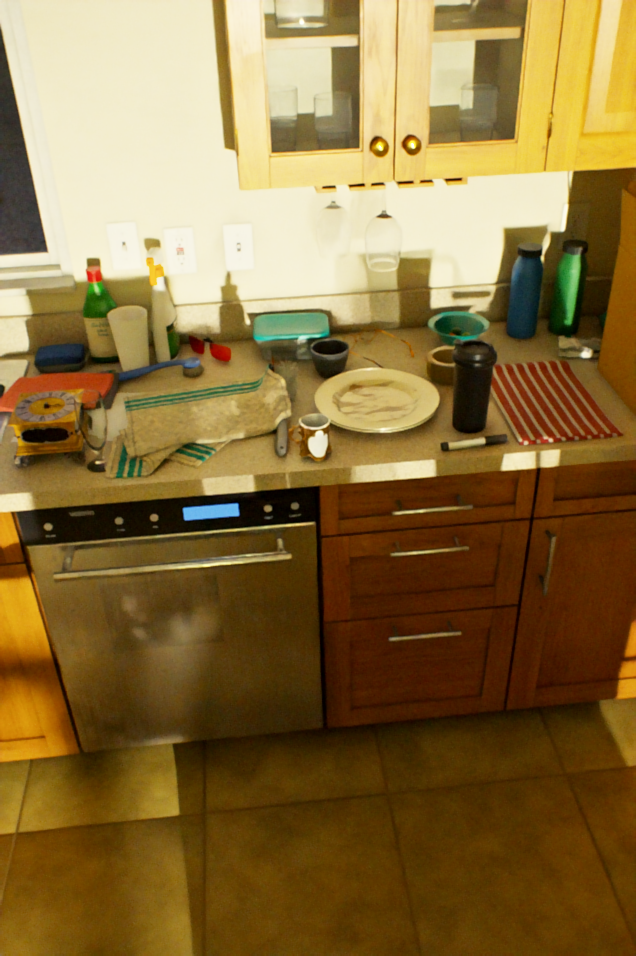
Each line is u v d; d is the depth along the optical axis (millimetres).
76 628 1875
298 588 1876
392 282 2152
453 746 2231
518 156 1686
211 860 1987
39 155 1940
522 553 1894
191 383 1988
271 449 1740
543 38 1570
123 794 2140
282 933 1842
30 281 2074
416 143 1621
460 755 2207
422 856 1980
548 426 1771
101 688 1987
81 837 2045
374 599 1926
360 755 2217
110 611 1857
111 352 2070
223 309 2125
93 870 1975
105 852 2011
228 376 2011
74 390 1765
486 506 1813
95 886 1942
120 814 2094
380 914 1870
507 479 1784
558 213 2095
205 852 2006
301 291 2140
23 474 1691
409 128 1635
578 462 1731
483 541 1863
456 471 1712
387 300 2156
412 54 1563
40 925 1872
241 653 1970
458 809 2078
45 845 2031
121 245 2024
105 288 2009
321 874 1950
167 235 2022
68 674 1951
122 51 1800
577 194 2073
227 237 2039
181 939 1838
